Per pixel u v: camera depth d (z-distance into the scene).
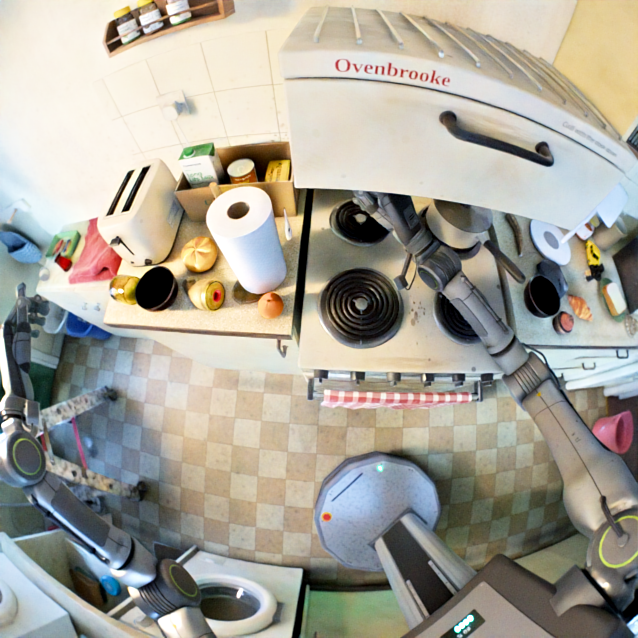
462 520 1.213
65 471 0.788
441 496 1.272
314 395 0.742
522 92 0.194
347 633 0.665
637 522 0.112
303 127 0.299
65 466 0.804
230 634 0.521
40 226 0.938
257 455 1.370
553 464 1.271
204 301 0.594
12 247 0.976
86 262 0.860
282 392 1.481
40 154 0.547
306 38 0.215
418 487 1.077
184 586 0.292
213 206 0.480
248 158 0.722
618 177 0.234
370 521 1.033
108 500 1.227
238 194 0.488
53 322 1.438
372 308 0.670
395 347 0.639
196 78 0.474
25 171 0.585
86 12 0.182
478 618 0.194
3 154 0.450
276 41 0.404
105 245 0.876
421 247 0.521
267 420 1.432
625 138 0.210
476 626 0.181
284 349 0.848
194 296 0.603
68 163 0.638
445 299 0.671
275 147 0.689
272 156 0.720
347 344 0.637
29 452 0.197
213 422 1.425
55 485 0.221
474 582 0.270
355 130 0.300
